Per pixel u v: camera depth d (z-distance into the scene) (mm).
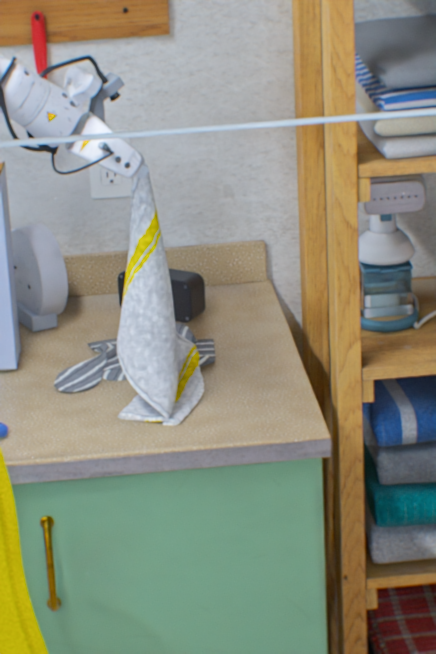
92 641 2717
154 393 2659
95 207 3142
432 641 3087
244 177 3147
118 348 2688
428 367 2881
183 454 2595
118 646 2723
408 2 3066
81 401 2764
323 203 3105
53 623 2701
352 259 2806
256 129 3119
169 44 3055
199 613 2716
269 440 2605
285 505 2667
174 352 2678
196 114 3101
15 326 2896
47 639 2709
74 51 3046
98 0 3002
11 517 1118
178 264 3169
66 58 3049
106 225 3155
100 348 2926
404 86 2720
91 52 3049
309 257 3137
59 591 2683
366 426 3108
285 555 2695
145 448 2602
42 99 2506
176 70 3072
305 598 2723
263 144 3129
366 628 3232
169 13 3038
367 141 2872
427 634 3108
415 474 2964
